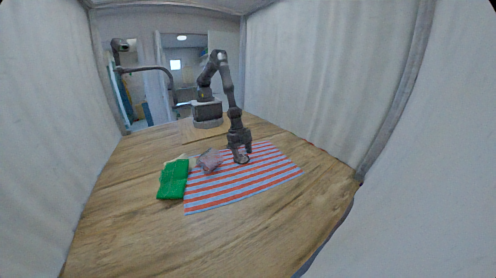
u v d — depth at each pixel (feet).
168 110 6.157
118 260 0.562
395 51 0.776
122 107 9.226
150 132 2.609
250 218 1.070
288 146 2.211
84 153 1.102
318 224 0.979
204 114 2.594
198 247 0.809
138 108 11.254
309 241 0.851
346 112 1.588
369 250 0.279
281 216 1.084
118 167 1.500
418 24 0.413
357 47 1.136
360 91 1.317
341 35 1.219
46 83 0.505
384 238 0.249
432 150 0.207
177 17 4.443
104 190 1.100
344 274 0.270
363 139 1.468
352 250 0.383
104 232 0.704
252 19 2.494
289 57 2.154
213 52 1.485
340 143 1.802
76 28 0.749
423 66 0.525
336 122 1.807
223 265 0.709
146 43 4.331
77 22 0.724
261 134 2.597
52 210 0.450
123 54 8.535
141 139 2.304
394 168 0.566
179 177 1.371
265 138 2.449
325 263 0.519
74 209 0.699
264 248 0.831
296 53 1.963
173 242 0.810
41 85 0.434
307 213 1.093
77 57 0.941
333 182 1.437
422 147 0.287
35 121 0.405
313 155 1.977
